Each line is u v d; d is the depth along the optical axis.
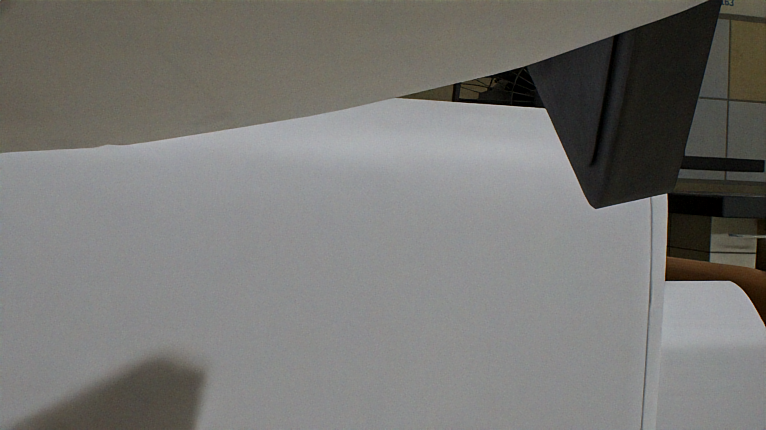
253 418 0.089
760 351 0.115
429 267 0.094
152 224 0.086
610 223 0.100
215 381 0.088
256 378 0.089
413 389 0.094
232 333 0.088
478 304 0.096
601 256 0.100
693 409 0.112
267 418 0.089
